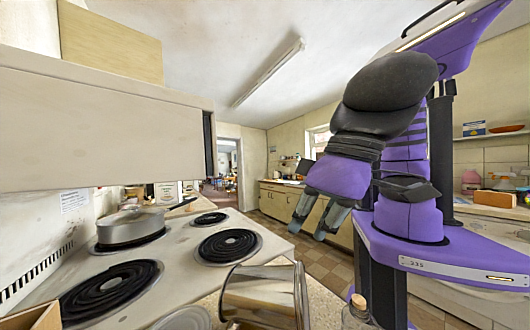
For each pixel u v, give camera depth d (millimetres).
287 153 2639
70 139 176
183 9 739
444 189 441
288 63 1145
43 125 164
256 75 1285
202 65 1143
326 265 1243
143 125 218
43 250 313
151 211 507
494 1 287
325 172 141
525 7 771
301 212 164
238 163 2860
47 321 132
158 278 306
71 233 403
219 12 758
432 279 855
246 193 2827
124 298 255
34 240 294
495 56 947
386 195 405
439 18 358
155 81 666
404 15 797
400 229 359
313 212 1632
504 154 937
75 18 525
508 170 928
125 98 206
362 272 597
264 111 2118
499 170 954
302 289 242
